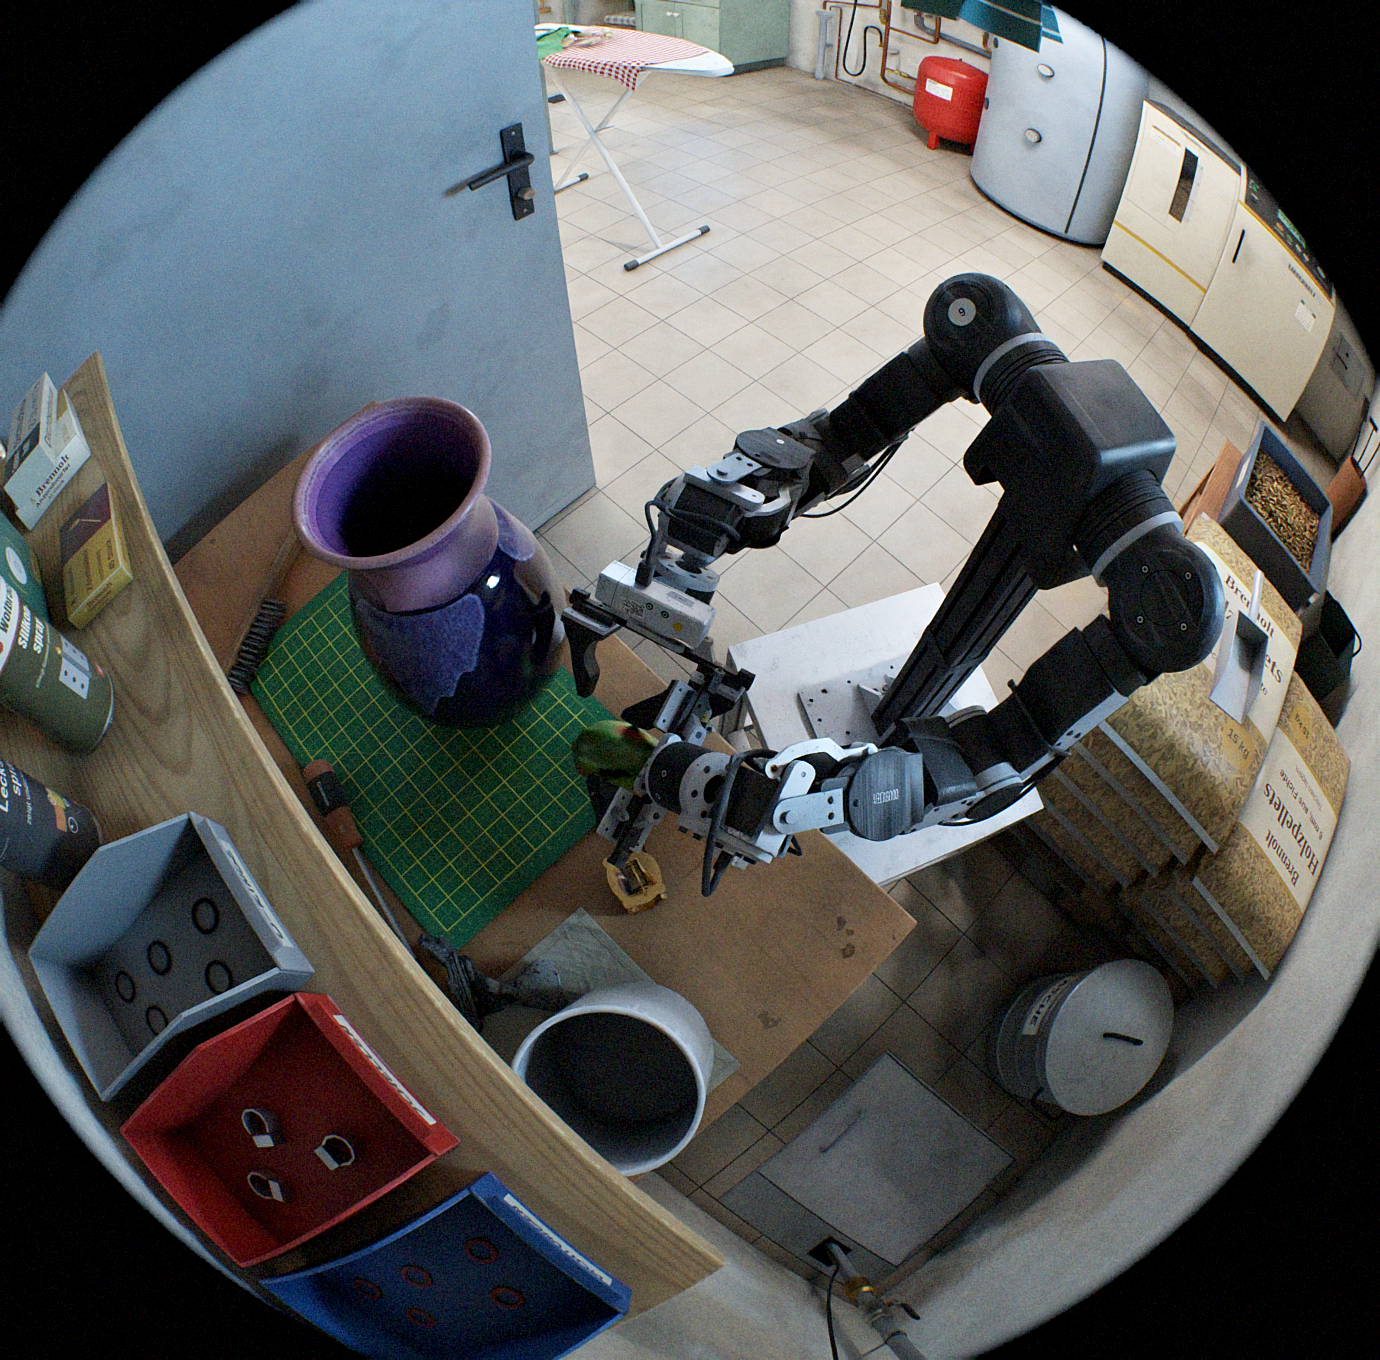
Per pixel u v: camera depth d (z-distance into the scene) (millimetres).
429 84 757
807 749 510
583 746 689
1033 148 2198
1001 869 1537
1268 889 935
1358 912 689
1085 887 1371
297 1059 297
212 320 822
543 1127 292
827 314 2261
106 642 400
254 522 922
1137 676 493
